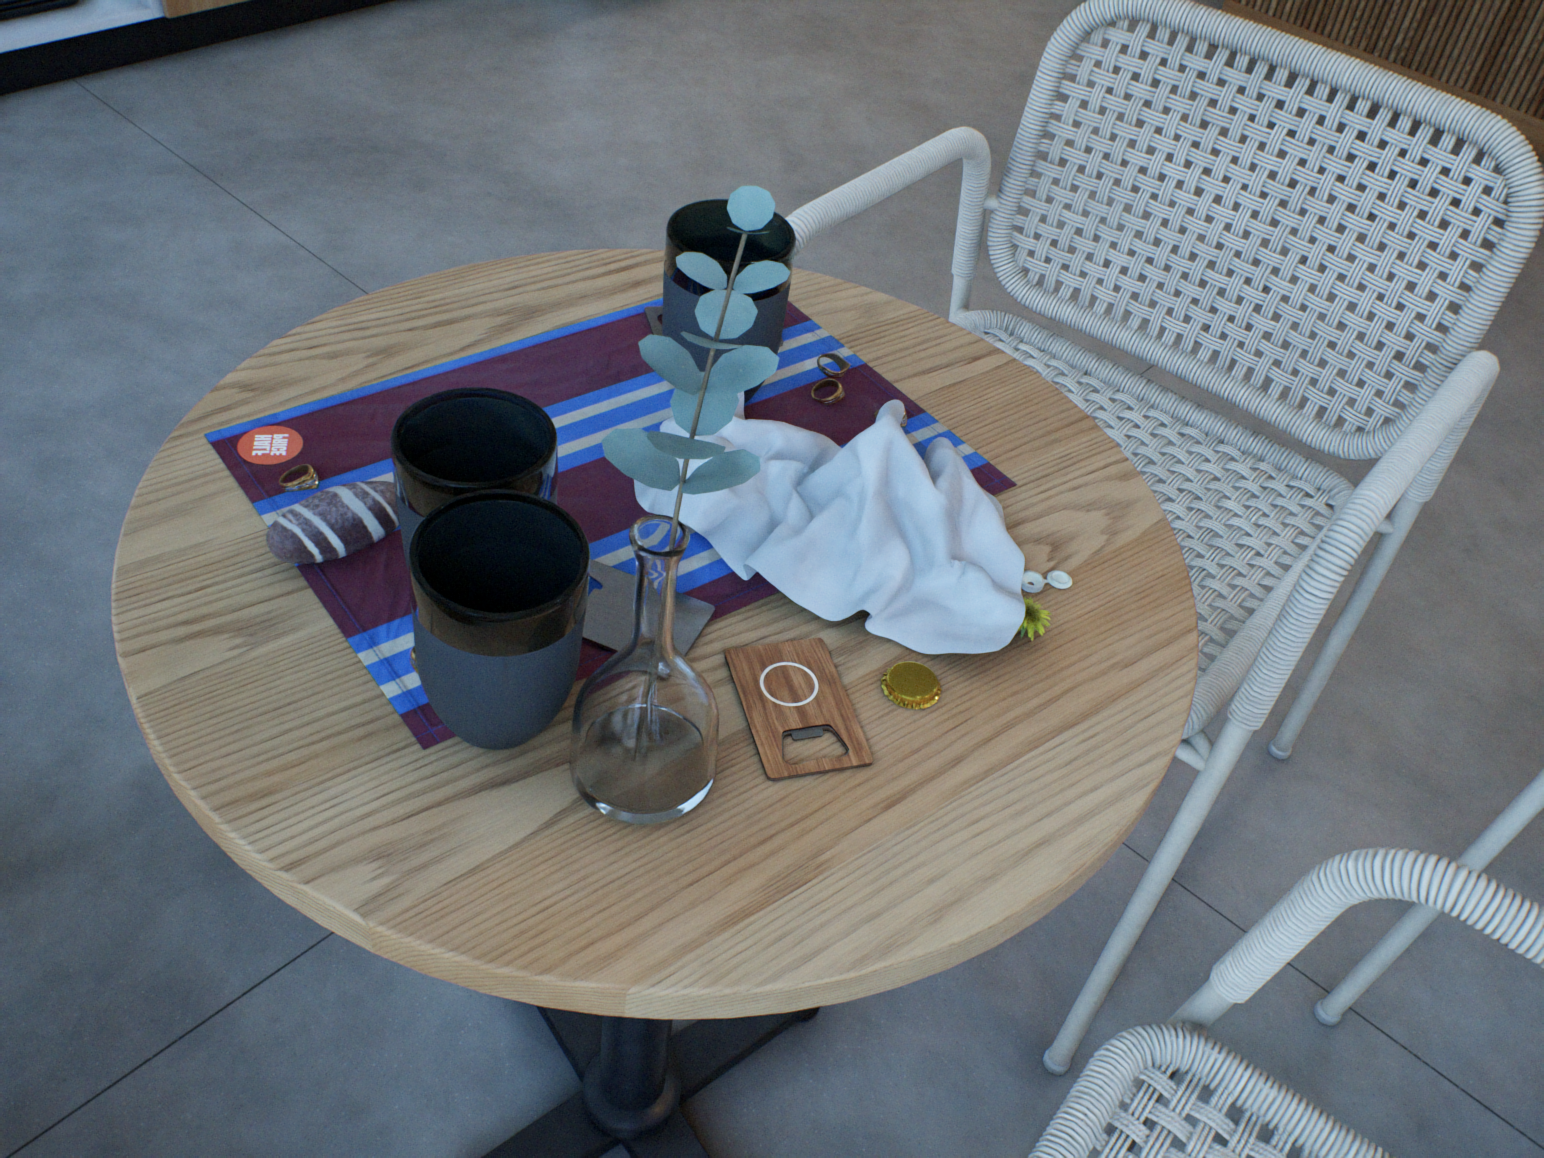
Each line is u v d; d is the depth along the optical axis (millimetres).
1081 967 1462
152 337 2098
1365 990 1479
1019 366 939
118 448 1904
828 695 695
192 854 1447
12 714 1555
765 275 479
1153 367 2336
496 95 2824
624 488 799
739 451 533
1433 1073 1415
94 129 2545
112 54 2714
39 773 1501
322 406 825
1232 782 1675
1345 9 3285
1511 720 1805
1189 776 1674
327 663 679
